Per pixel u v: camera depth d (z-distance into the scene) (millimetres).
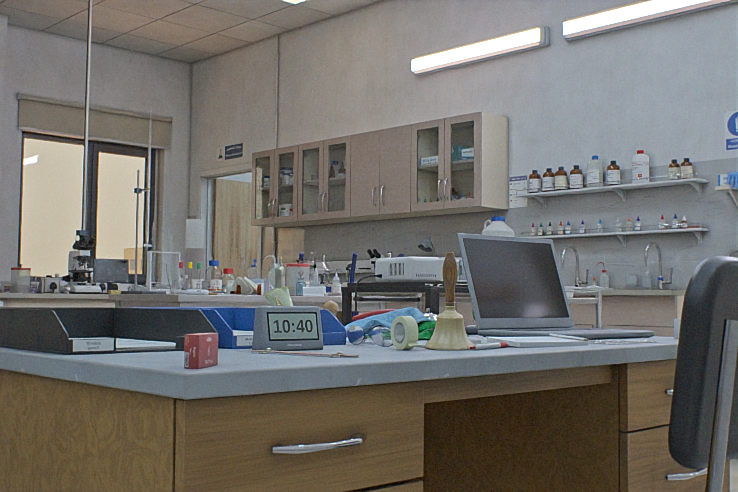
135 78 9072
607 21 5813
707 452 1117
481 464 1901
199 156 9348
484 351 1447
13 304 5590
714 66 5368
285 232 8257
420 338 1714
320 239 7898
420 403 1278
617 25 5773
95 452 1152
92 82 8746
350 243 7616
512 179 6416
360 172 7097
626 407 1665
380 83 7444
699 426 1092
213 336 1091
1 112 7857
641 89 5713
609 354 1588
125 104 8985
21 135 8239
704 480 1863
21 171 8349
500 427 1870
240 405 1064
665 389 1762
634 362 1686
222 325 1466
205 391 1008
